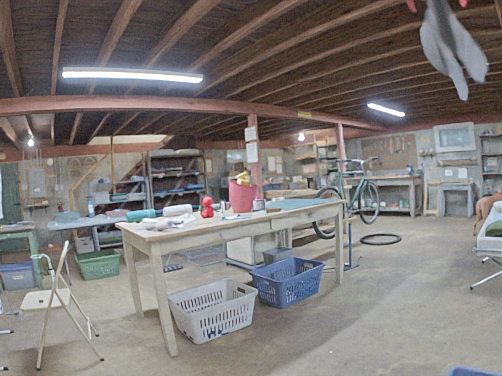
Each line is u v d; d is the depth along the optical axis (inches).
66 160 212.02
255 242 132.39
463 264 99.69
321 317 82.25
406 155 235.88
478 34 58.57
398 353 55.56
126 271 141.43
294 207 95.70
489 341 46.25
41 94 105.13
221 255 167.85
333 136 300.48
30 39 59.48
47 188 201.49
